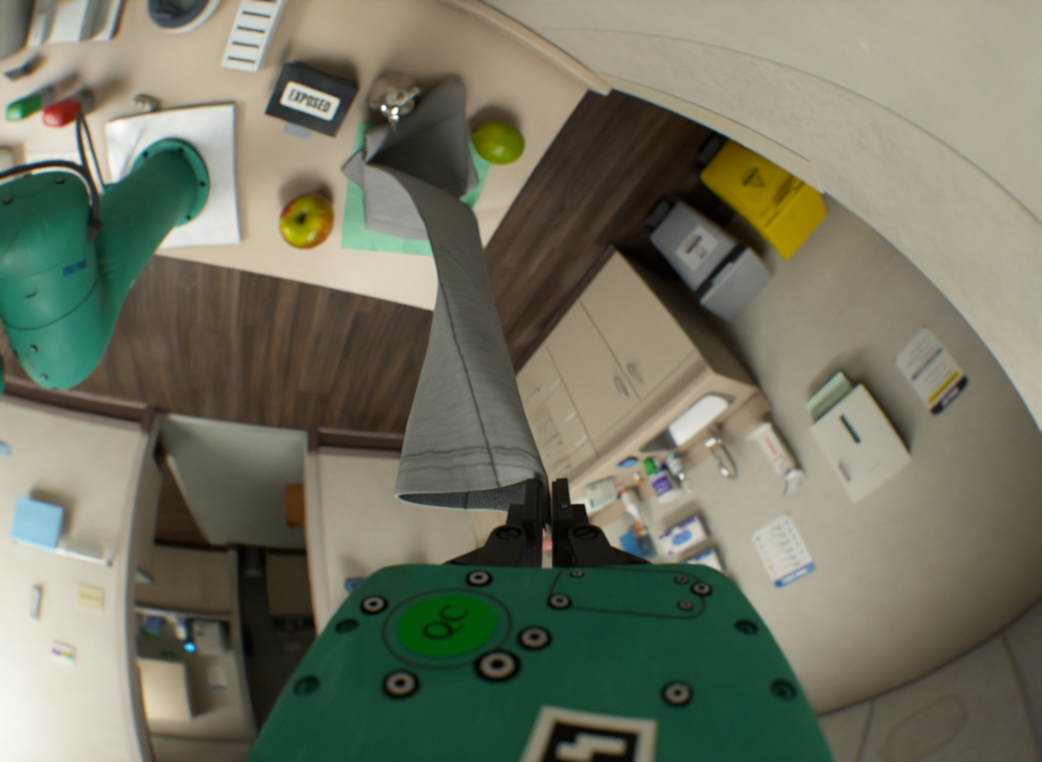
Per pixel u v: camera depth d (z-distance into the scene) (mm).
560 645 55
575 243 1652
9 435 709
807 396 1267
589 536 113
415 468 185
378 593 74
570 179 1384
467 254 291
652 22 136
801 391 1293
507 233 1512
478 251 347
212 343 1399
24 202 67
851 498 954
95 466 1090
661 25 133
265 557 3760
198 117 260
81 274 130
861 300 1085
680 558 1632
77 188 104
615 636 57
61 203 93
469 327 190
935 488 731
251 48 225
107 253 178
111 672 579
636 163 1387
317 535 1698
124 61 157
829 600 978
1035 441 372
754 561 1316
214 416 1741
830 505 1097
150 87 203
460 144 416
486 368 177
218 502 2461
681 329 1289
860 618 835
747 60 110
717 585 70
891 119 63
